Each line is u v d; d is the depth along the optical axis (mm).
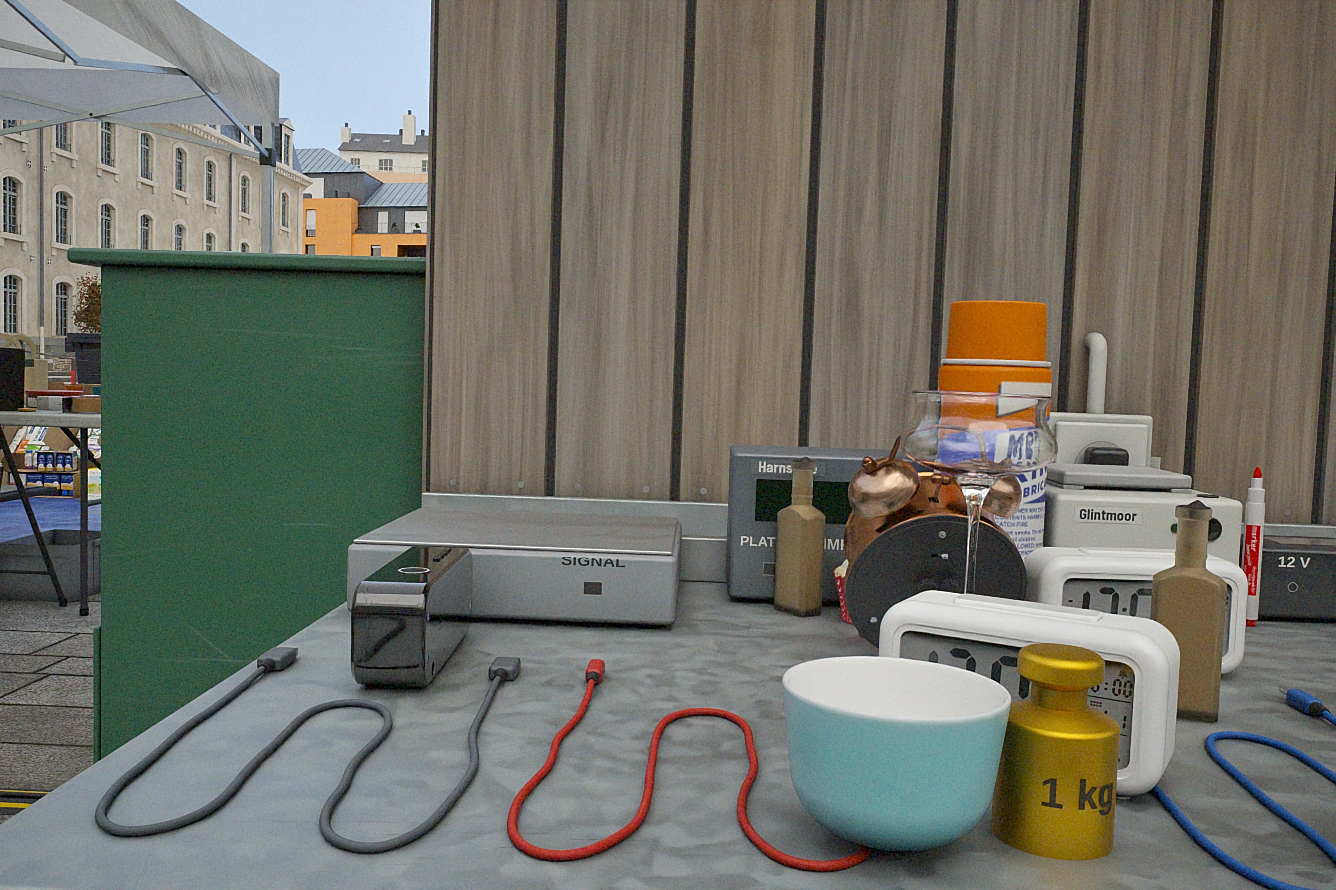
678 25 1097
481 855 435
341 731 575
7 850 426
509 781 514
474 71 1107
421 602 636
